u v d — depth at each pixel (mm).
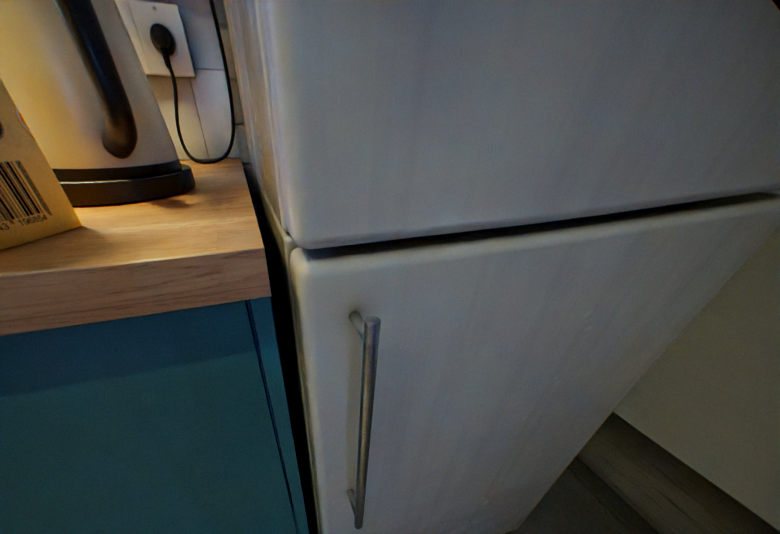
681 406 668
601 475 984
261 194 477
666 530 854
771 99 251
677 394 670
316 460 371
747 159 280
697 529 793
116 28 297
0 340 234
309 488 685
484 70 179
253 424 367
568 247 280
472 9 162
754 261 547
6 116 207
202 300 219
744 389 584
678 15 195
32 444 294
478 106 189
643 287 350
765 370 558
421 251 243
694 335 628
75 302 195
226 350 296
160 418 320
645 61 205
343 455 371
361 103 170
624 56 199
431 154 197
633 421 756
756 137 269
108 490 359
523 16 171
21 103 275
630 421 762
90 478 340
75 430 298
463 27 165
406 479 461
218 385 318
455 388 358
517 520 779
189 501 418
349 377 295
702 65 218
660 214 306
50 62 268
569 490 958
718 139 258
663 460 824
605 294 337
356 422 340
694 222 310
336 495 425
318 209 196
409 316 272
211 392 320
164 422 325
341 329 258
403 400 342
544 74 190
